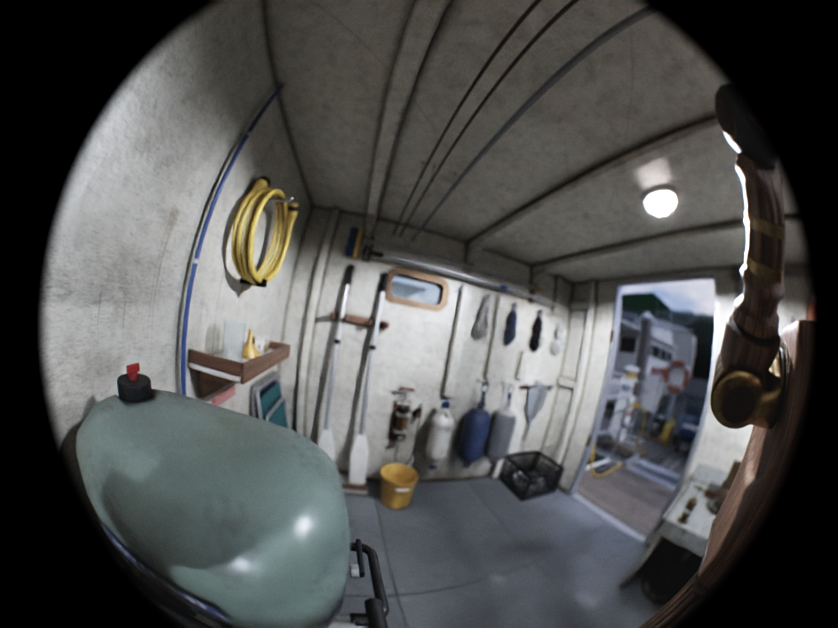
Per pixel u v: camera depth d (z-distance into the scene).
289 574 0.088
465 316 1.741
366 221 1.439
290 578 0.087
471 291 1.808
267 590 0.069
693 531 0.250
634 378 2.667
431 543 1.057
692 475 0.636
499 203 1.134
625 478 1.706
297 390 1.472
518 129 0.601
